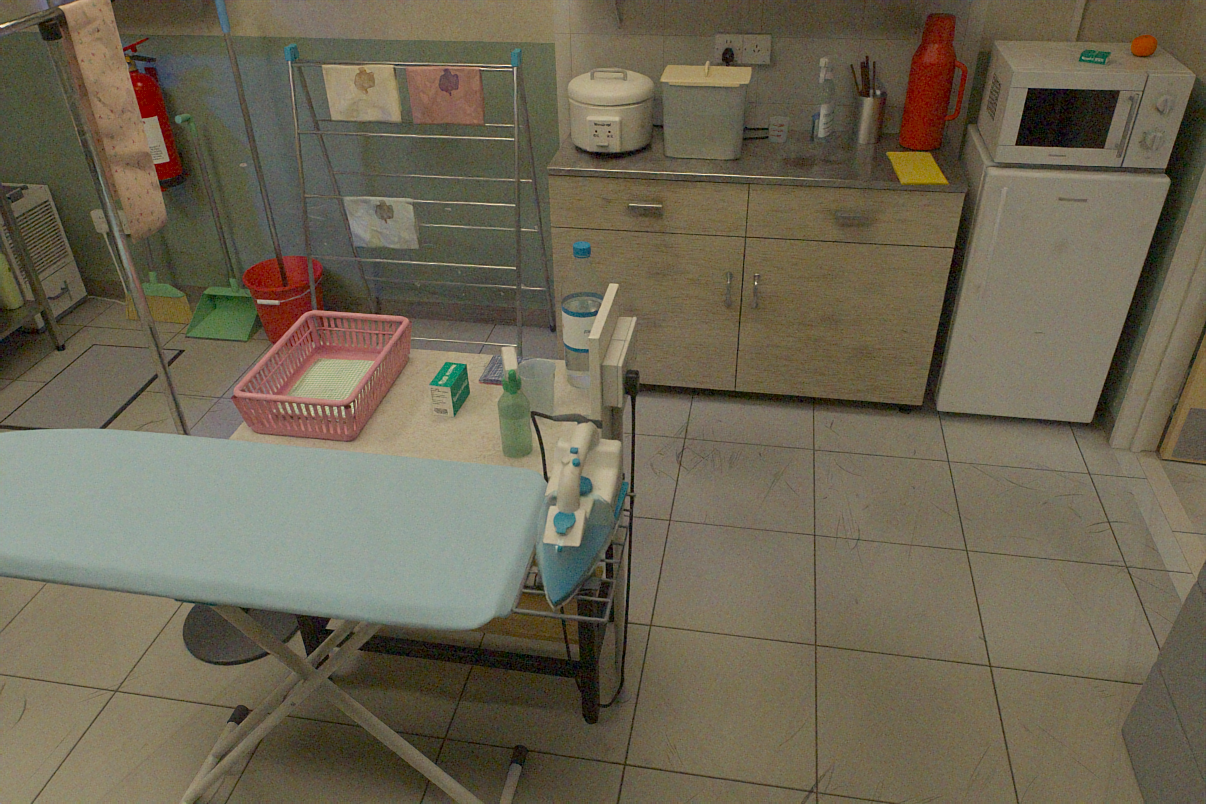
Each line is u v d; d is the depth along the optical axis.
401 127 3.270
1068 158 2.537
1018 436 2.966
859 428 3.020
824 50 2.881
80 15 1.636
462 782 1.984
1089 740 2.037
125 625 2.377
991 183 2.587
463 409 1.864
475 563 1.380
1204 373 2.664
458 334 3.589
